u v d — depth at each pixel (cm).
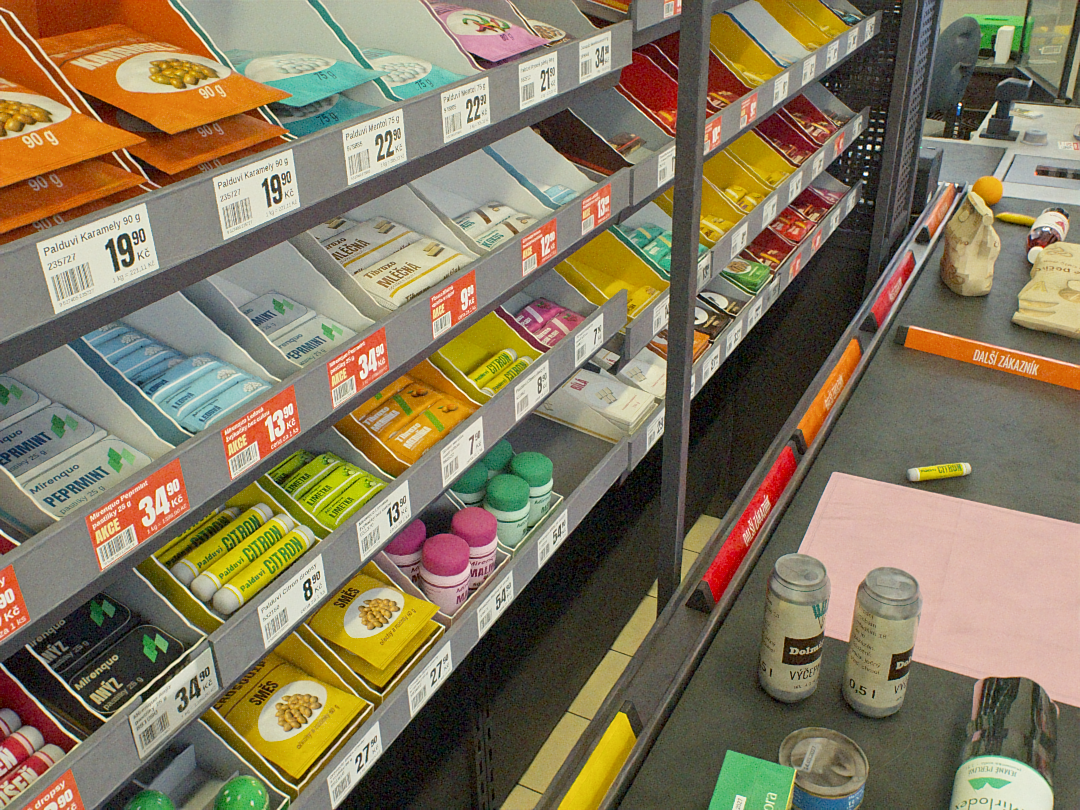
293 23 78.5
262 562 75.1
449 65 88.0
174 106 59.6
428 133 78.5
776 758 107.9
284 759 85.0
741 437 275.7
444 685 159.6
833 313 247.9
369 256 87.3
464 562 101.4
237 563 74.8
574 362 111.9
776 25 177.2
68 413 66.5
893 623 105.0
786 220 202.5
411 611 97.4
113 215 54.6
